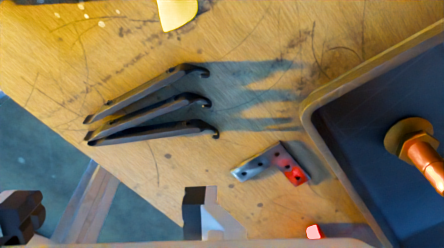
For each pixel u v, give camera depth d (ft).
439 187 0.826
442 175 0.833
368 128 1.000
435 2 0.816
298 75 0.909
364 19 0.833
